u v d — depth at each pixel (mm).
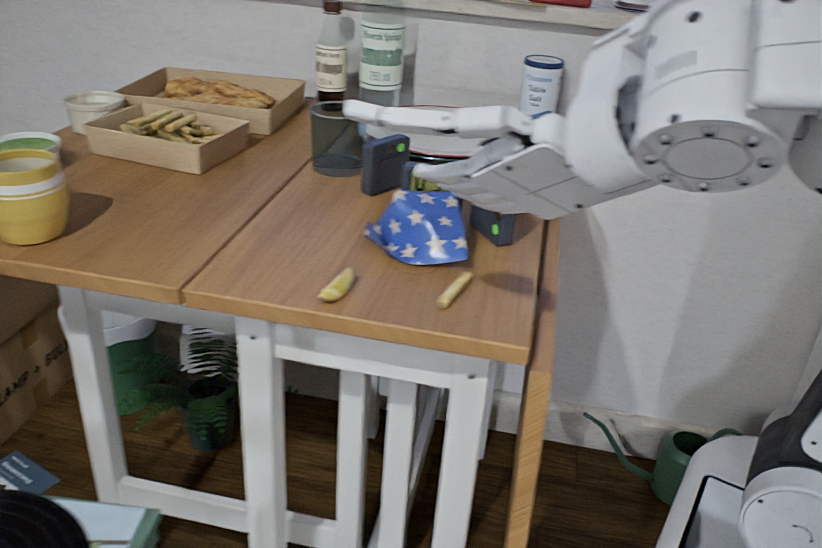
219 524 1151
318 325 731
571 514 1490
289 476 1532
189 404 1457
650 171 408
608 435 1518
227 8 1391
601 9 1237
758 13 350
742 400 1551
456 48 1337
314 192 995
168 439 1605
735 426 1584
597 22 1234
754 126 349
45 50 1511
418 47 1350
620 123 454
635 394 1600
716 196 1363
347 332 728
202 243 840
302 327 813
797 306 1429
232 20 1400
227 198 958
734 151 372
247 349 830
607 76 432
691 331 1502
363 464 1037
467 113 463
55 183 797
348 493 1048
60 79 1535
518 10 1251
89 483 1476
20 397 1592
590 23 1237
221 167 1056
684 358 1534
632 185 431
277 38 1398
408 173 903
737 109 351
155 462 1541
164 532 1381
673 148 381
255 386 853
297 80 1353
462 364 778
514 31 1302
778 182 1328
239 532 1393
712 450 1123
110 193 950
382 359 810
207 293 743
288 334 821
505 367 1638
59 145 1096
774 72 332
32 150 826
